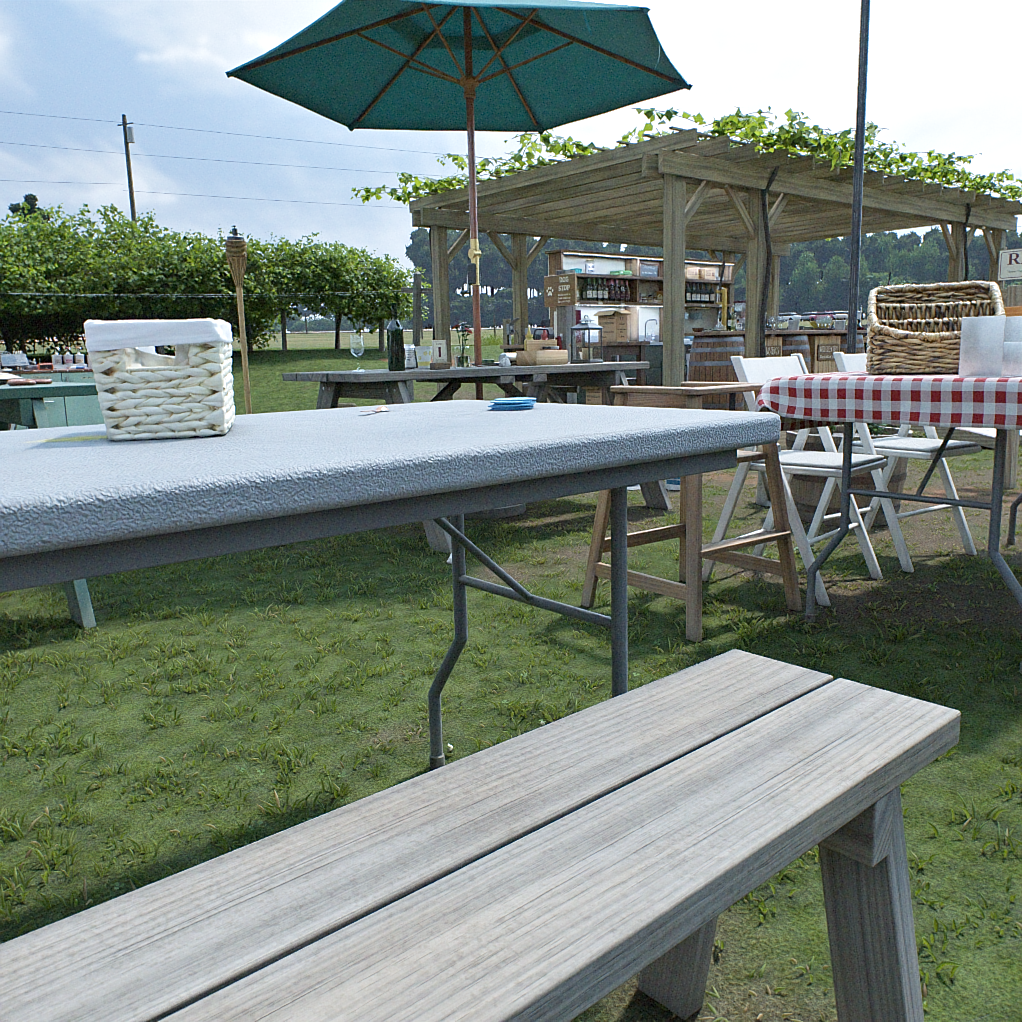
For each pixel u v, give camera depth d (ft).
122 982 1.837
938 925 4.167
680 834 2.341
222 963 1.887
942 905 4.361
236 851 2.314
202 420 3.614
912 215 35.205
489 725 6.605
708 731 2.962
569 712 6.804
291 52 13.664
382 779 5.808
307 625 9.170
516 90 16.315
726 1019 3.655
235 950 1.927
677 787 2.591
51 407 31.858
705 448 3.828
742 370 9.639
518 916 2.018
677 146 24.696
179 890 2.150
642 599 9.807
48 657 8.237
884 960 2.926
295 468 2.605
